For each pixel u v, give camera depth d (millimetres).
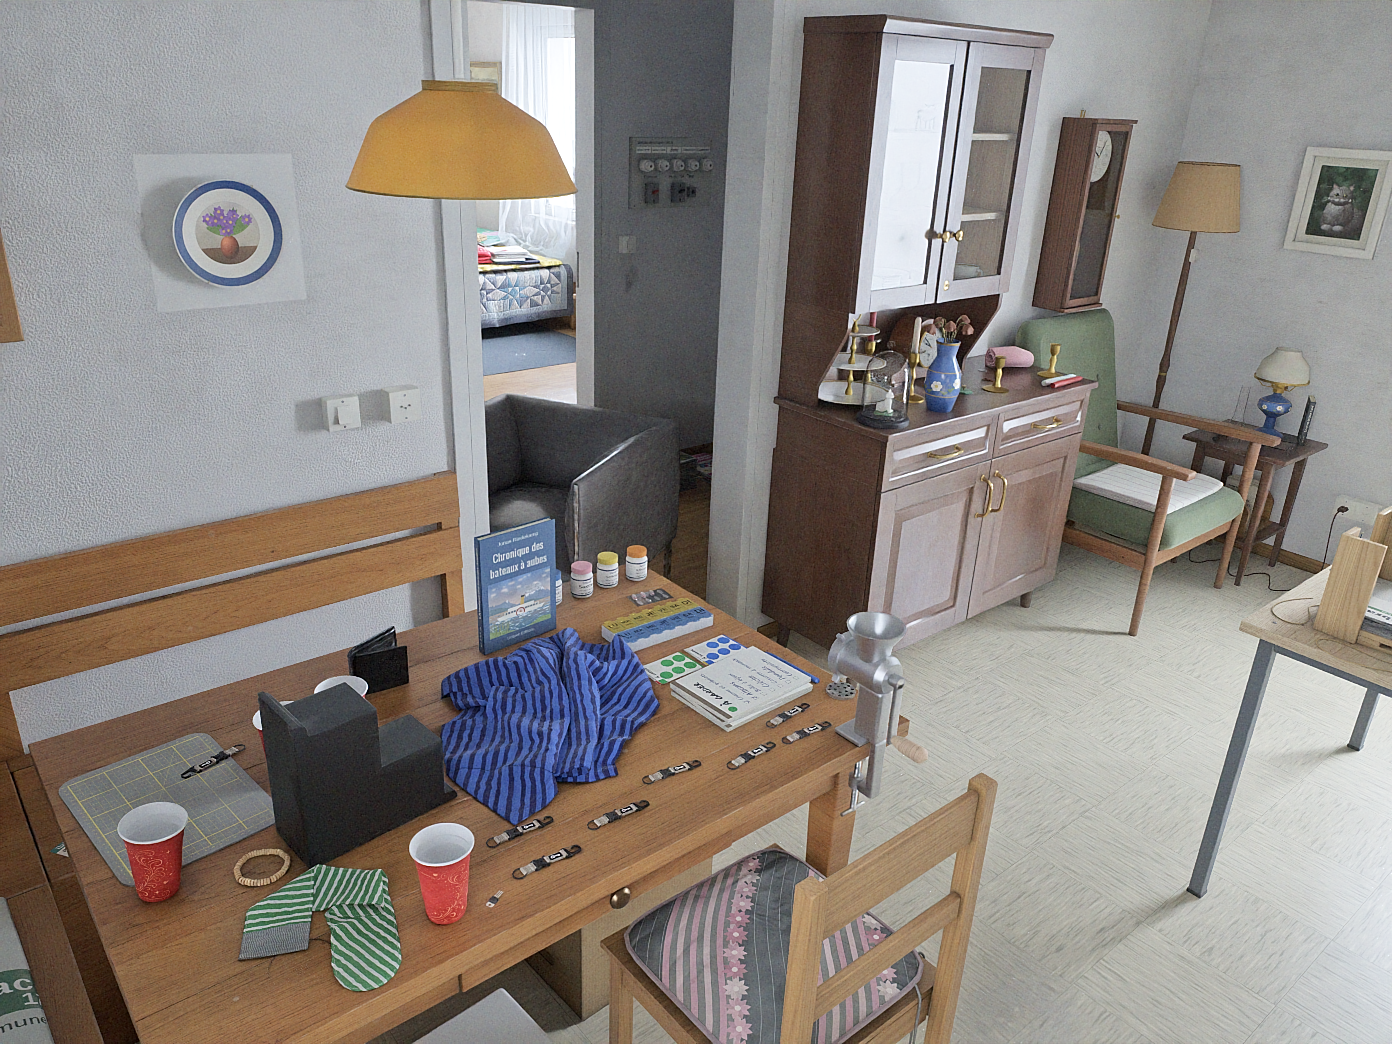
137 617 2127
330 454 2334
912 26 2649
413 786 1475
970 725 3121
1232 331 4294
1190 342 4438
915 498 3068
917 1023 1612
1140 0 3765
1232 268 4239
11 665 2000
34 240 1845
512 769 1580
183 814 1334
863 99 2697
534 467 3532
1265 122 4026
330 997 1202
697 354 5100
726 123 4756
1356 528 2131
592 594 2183
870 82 2668
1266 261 4134
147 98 1886
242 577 2260
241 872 1385
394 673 1807
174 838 1298
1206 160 4225
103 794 1517
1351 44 3752
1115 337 4447
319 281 2192
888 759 2944
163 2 1854
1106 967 2262
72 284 1905
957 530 3277
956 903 1513
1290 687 3400
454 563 2578
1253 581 4160
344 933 1281
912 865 1383
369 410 2360
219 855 1413
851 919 1323
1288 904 2465
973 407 3158
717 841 1626
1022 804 2778
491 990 2141
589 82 4263
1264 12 3945
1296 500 4247
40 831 1865
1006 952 2291
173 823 1346
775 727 1750
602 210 4466
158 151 1924
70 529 2037
